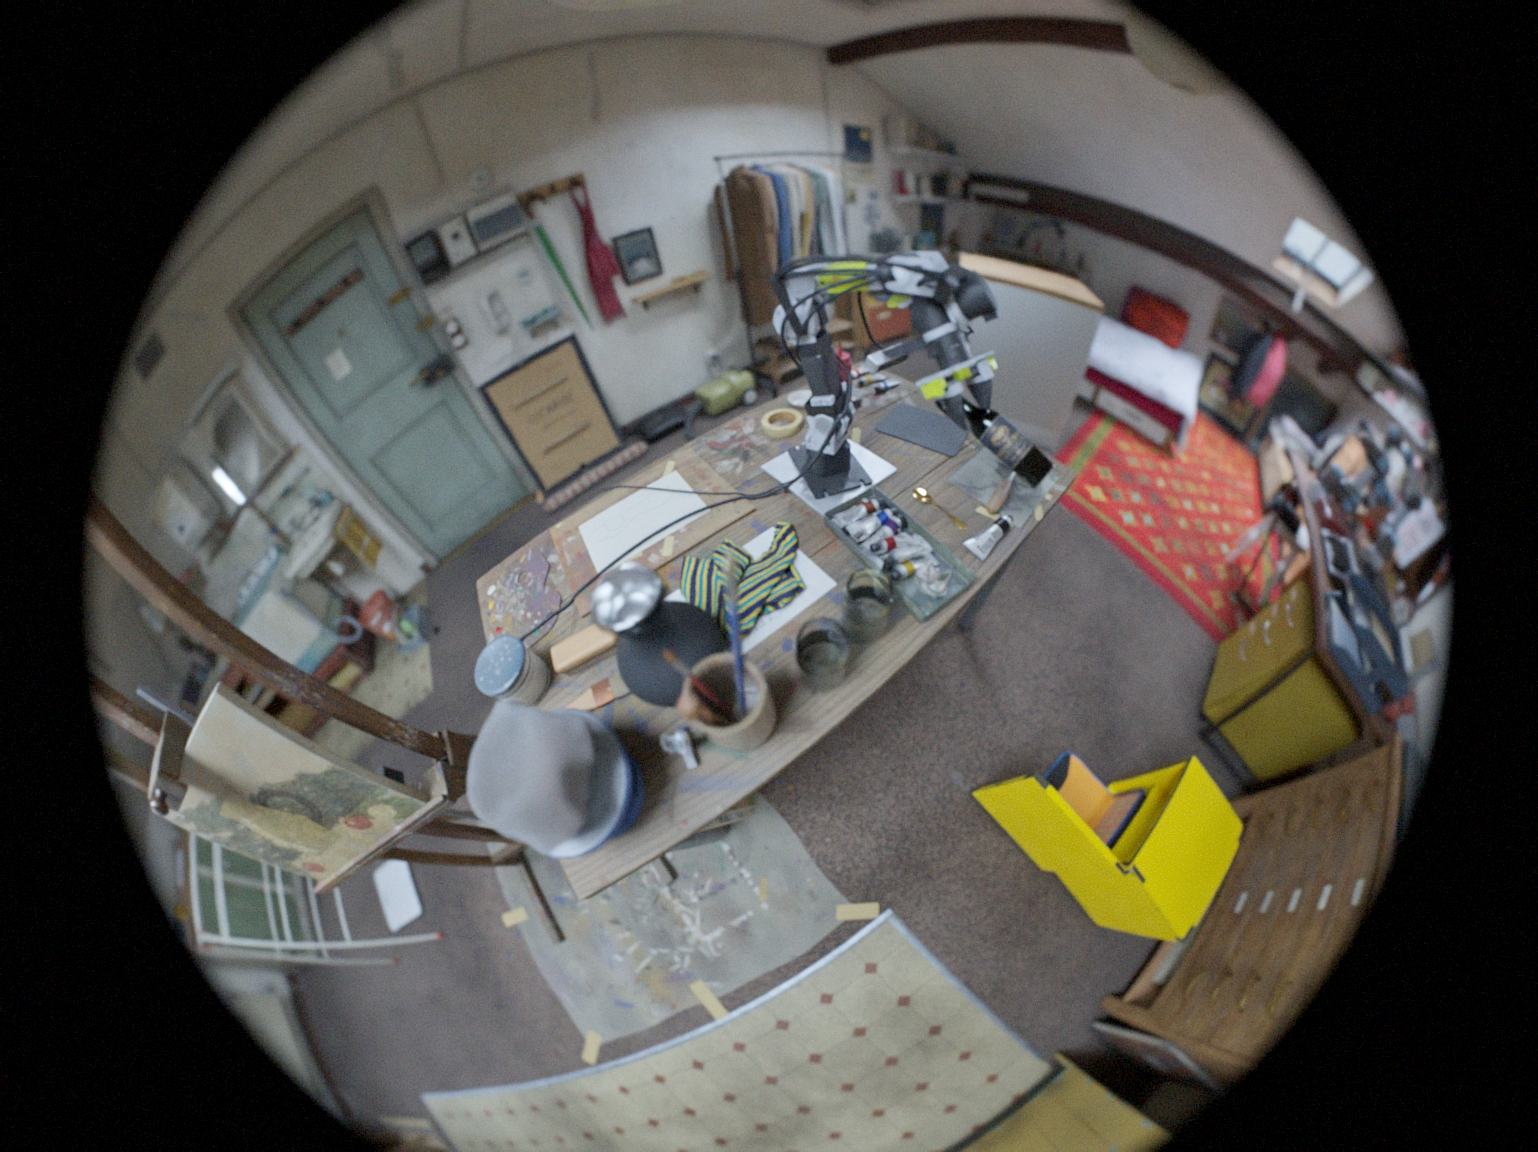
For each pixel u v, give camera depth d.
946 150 1.743
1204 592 1.184
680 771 0.499
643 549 0.734
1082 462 1.773
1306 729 0.413
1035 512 0.675
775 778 1.146
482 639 1.614
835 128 1.479
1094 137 0.819
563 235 1.326
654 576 0.430
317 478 1.153
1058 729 1.063
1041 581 1.399
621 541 0.756
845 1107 0.452
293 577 1.129
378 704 1.454
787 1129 0.410
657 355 2.167
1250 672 0.663
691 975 0.790
